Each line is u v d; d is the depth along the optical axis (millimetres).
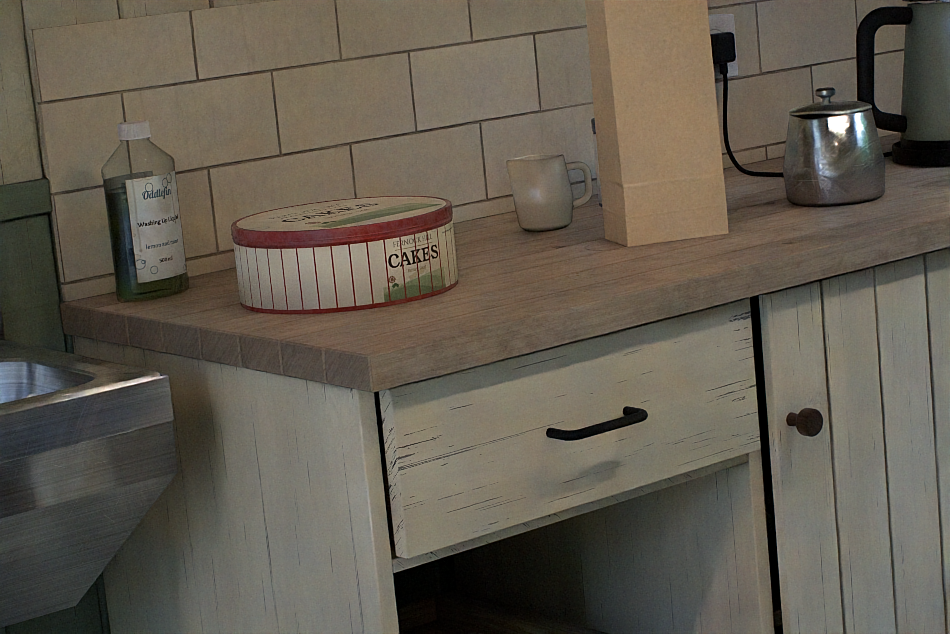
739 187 2898
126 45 2515
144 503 2214
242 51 2609
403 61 2752
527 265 2442
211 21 2580
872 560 2500
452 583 2884
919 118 2928
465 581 2852
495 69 2842
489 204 2854
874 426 2484
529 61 2875
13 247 2463
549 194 2664
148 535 2446
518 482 2173
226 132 2605
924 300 2519
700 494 2469
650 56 2485
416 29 2760
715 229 2526
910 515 2535
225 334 2219
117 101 2514
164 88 2550
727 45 2989
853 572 2483
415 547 2102
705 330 2311
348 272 2256
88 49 2486
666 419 2288
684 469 2309
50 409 2103
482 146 2839
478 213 2844
